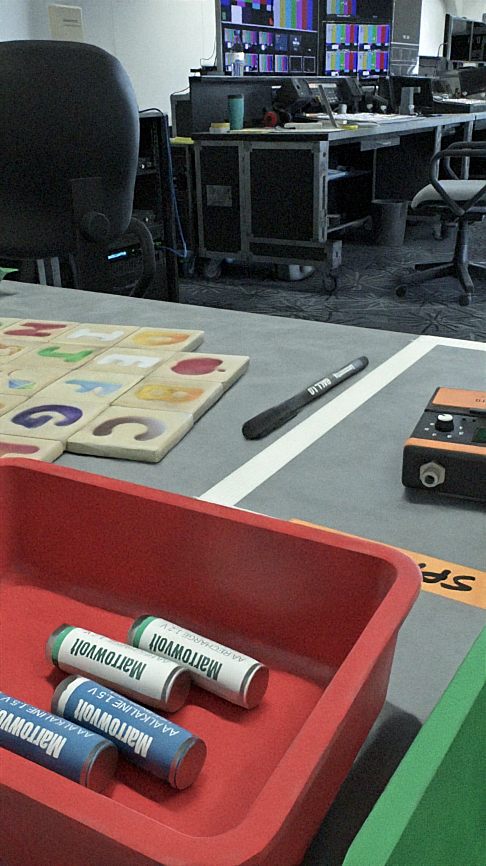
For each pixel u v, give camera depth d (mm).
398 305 3676
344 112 4819
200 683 246
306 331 645
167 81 6654
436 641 277
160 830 151
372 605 244
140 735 217
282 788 159
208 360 557
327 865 199
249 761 226
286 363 569
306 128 4013
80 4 5695
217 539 267
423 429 384
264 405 493
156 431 441
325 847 203
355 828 208
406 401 493
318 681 255
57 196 1402
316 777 185
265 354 590
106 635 280
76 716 228
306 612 257
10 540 314
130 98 1446
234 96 3988
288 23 5138
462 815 184
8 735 221
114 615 291
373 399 498
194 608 281
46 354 581
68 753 212
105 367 543
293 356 584
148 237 1712
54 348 594
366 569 241
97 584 301
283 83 4630
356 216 5380
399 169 5148
